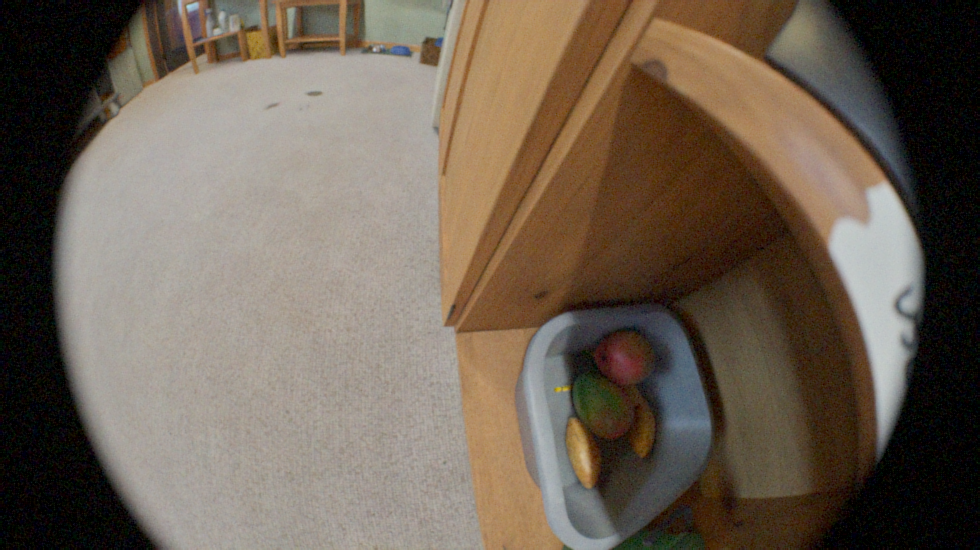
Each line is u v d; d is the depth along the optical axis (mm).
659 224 179
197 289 324
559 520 155
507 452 295
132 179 296
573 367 397
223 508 142
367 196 614
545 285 257
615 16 58
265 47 966
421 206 651
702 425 267
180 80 692
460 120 355
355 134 751
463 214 289
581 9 58
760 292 294
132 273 228
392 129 825
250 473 213
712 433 246
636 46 62
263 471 227
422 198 669
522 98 111
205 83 729
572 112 101
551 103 96
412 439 357
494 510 242
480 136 226
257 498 192
